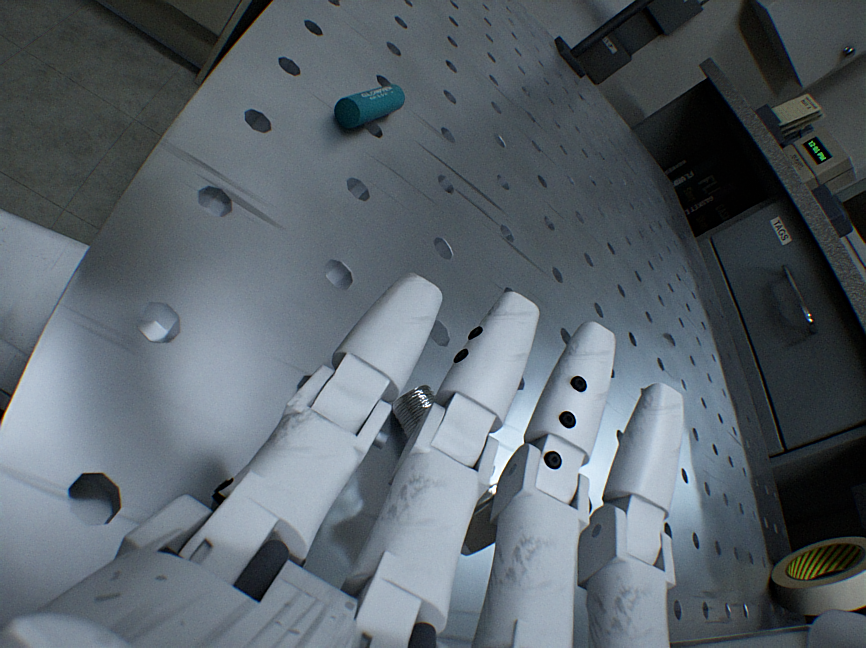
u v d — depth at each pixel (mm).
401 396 164
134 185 136
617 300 390
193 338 131
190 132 159
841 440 636
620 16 681
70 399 101
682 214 888
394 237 216
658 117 1310
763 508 493
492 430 95
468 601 158
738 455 488
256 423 135
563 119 530
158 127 993
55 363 101
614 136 719
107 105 913
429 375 194
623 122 864
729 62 1519
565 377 101
